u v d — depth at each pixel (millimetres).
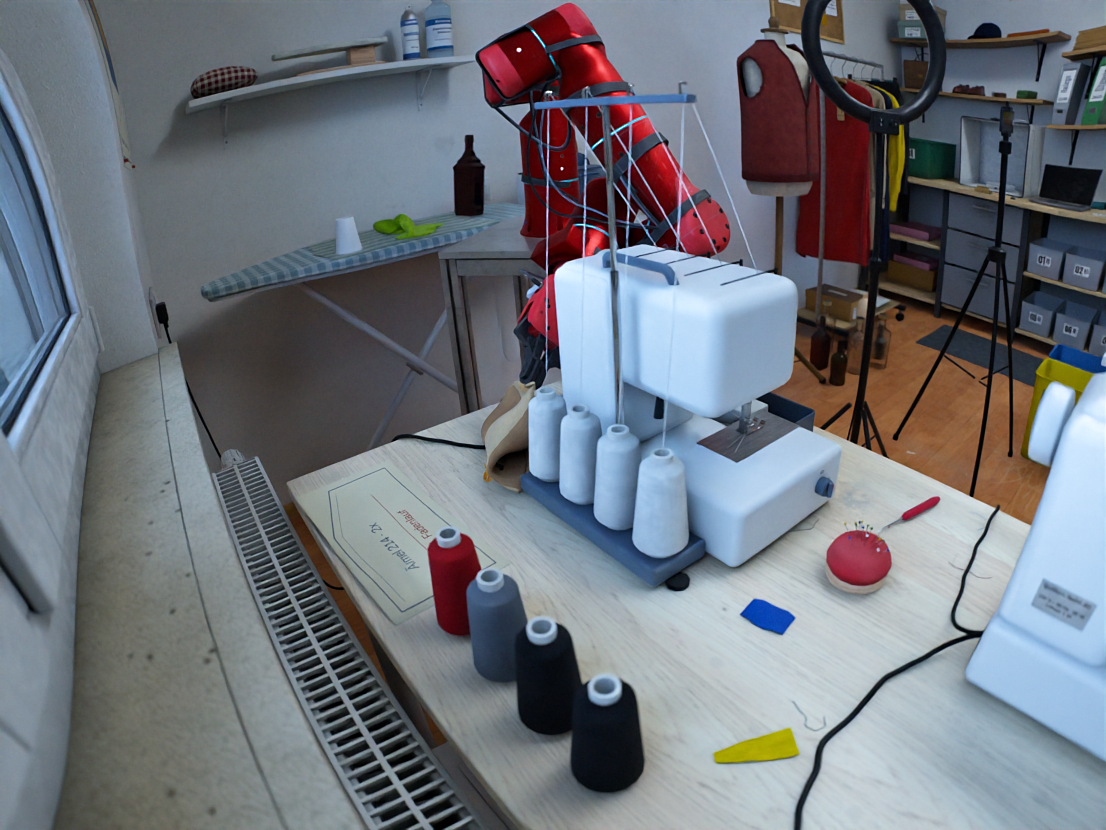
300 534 2020
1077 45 2463
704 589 644
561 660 456
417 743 534
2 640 232
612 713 399
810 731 467
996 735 412
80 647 352
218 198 1632
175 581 427
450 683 554
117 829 238
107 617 384
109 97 800
